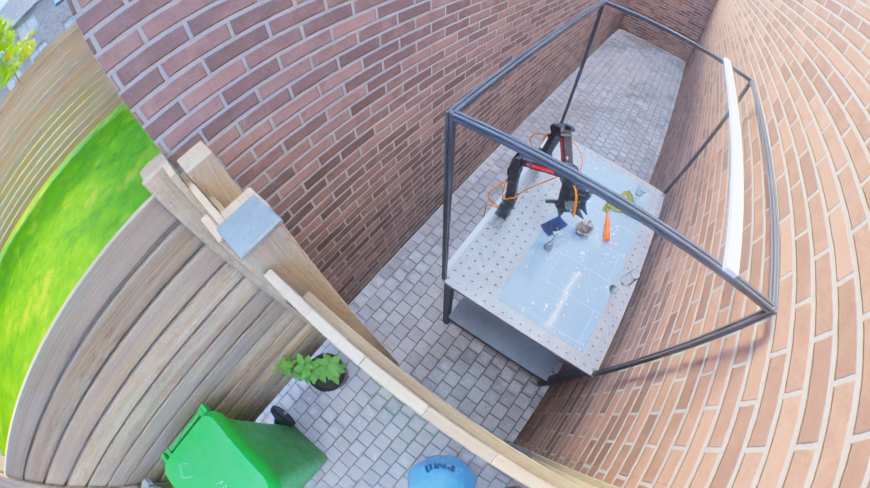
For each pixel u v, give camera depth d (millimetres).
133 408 827
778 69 879
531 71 2706
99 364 626
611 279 1578
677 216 1637
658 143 3409
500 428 1952
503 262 1614
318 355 1942
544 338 1427
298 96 996
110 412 698
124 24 387
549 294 1533
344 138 1333
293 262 612
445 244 1224
